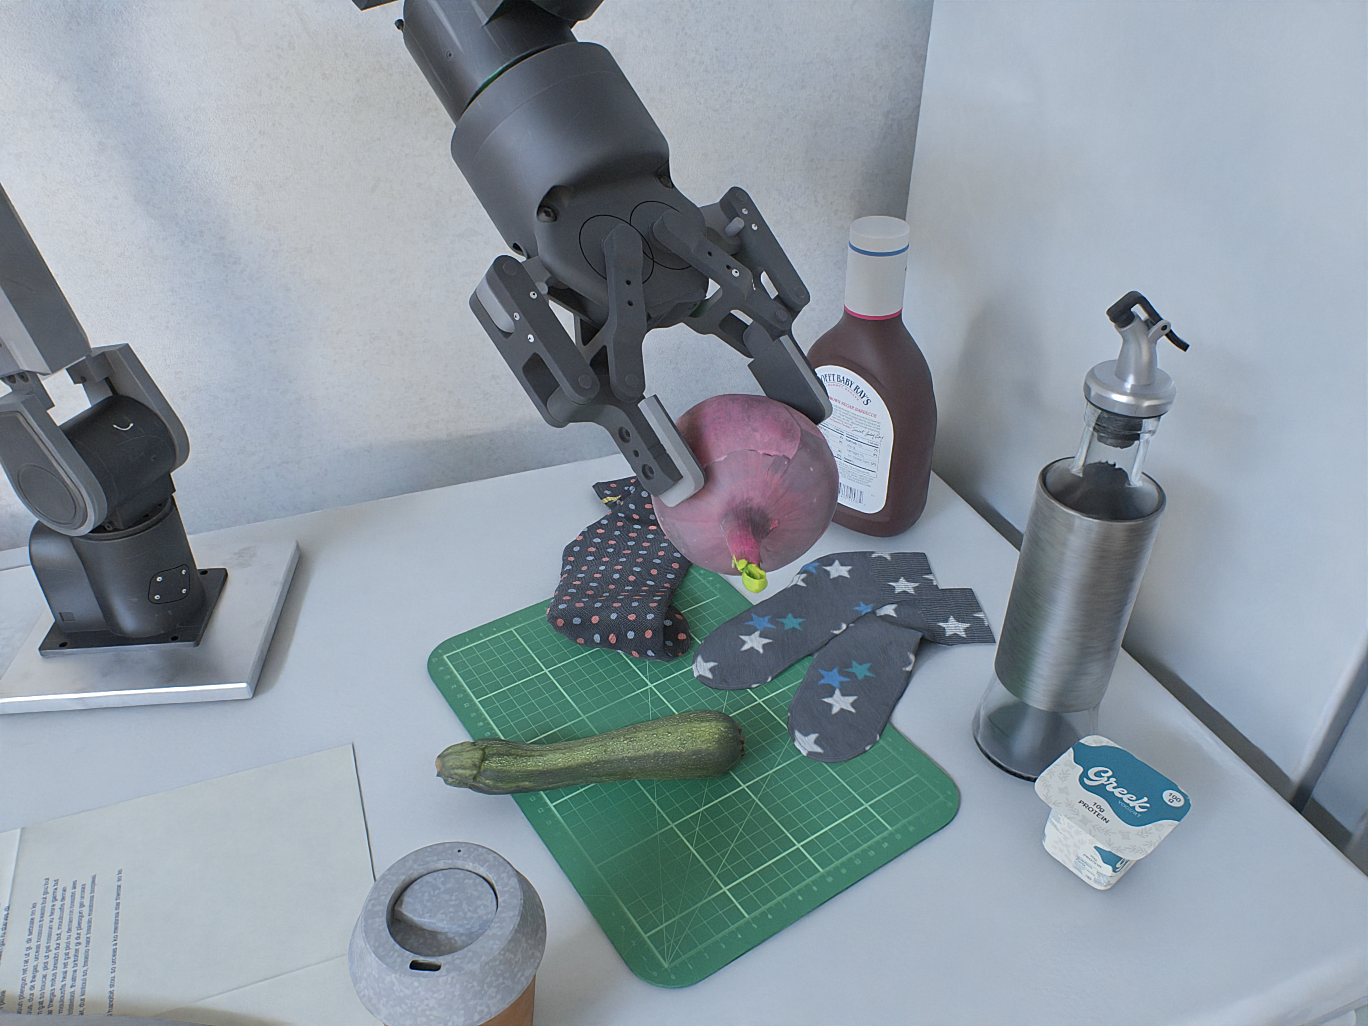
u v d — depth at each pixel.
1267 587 0.653
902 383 0.737
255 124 0.772
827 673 0.688
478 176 0.399
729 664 0.695
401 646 0.715
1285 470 0.624
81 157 0.744
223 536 0.818
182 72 0.738
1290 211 0.587
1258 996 0.513
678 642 0.703
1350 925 0.544
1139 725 0.659
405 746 0.641
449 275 0.885
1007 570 0.788
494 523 0.834
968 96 0.833
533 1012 0.453
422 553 0.801
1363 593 0.591
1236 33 0.596
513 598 0.758
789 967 0.522
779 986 0.514
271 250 0.823
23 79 0.707
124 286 0.799
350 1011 0.501
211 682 0.665
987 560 0.798
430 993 0.384
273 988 0.511
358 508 0.850
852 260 0.715
